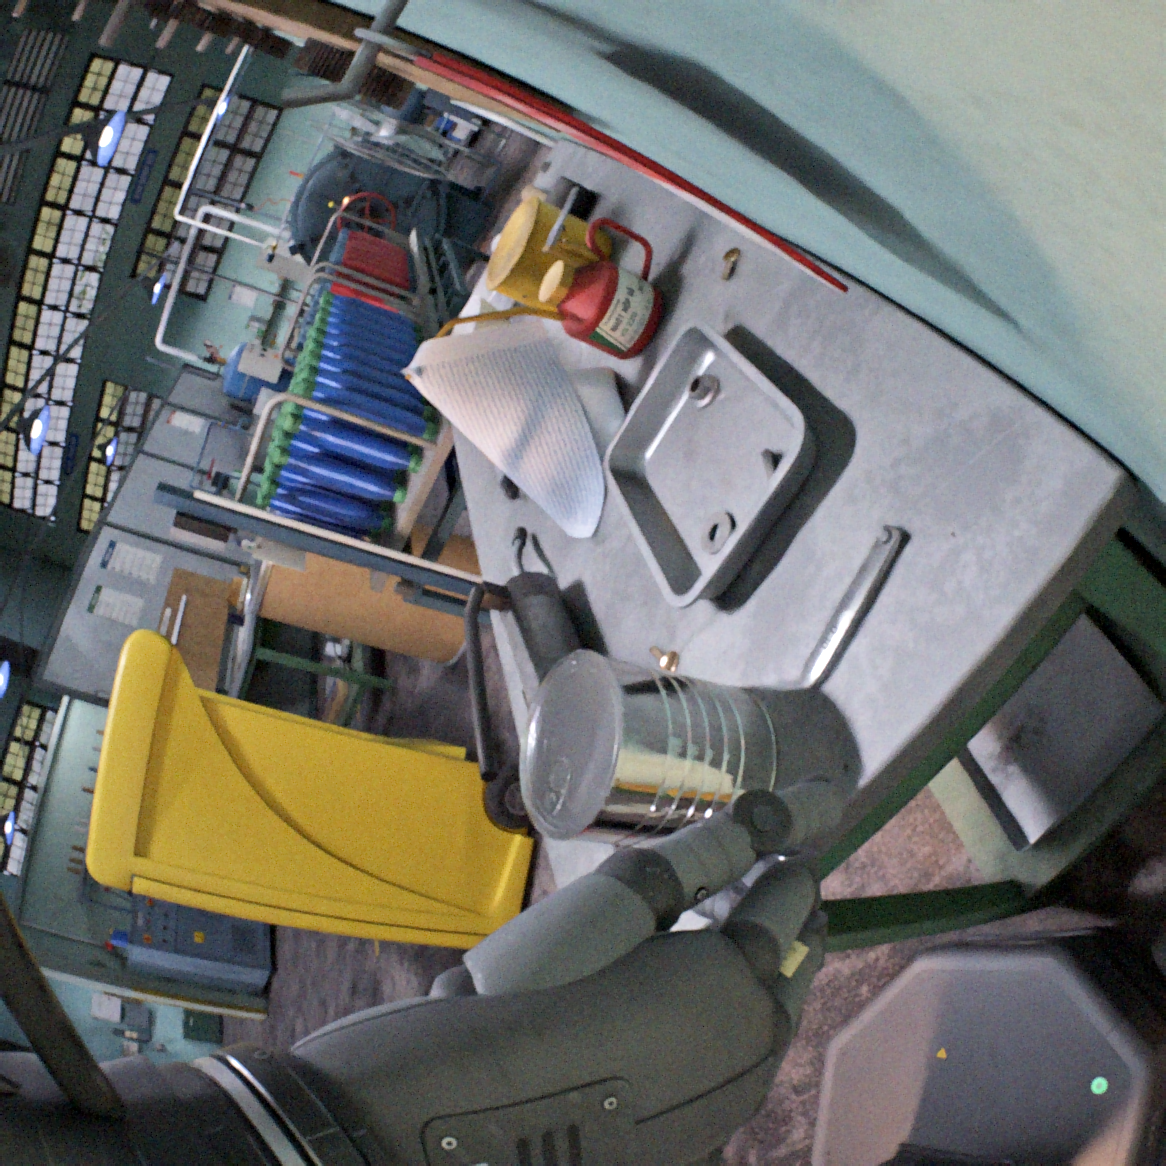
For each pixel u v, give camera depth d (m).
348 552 1.814
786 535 0.450
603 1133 0.108
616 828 0.363
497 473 0.879
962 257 0.156
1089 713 0.768
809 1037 1.147
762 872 0.178
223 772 1.735
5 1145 0.050
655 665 0.531
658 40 0.126
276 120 8.883
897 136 0.099
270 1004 4.994
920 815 1.137
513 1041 0.111
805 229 0.360
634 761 0.353
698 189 0.164
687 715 0.381
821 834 0.178
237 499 1.769
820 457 0.441
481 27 0.223
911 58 0.065
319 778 1.885
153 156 8.514
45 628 10.762
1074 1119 0.512
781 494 0.442
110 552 4.123
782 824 0.169
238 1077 0.092
